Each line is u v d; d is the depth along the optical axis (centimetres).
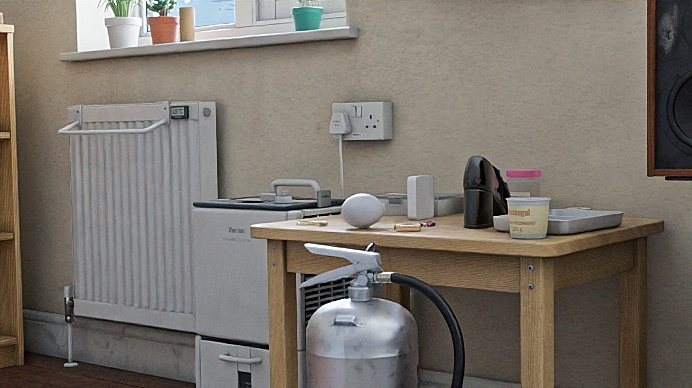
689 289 203.7
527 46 221.8
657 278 207.5
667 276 206.2
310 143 259.6
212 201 245.5
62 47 316.5
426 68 237.6
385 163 246.1
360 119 244.7
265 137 268.6
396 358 160.5
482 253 171.8
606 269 190.1
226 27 301.6
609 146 212.0
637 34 207.0
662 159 165.9
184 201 274.3
